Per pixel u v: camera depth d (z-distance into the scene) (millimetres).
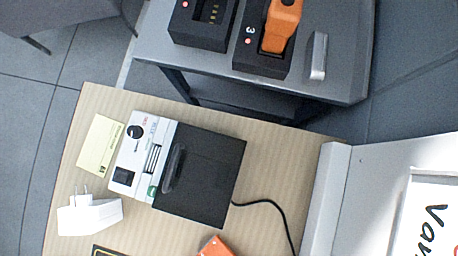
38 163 1363
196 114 504
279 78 499
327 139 492
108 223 406
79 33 1467
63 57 1448
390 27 432
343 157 426
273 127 498
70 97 1411
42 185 1345
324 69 446
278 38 408
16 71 1447
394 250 241
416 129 313
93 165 492
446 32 274
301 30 524
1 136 1391
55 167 1357
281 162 488
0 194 1341
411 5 366
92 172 490
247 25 477
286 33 378
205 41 479
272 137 495
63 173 494
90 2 1005
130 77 1418
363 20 494
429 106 294
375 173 337
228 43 517
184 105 507
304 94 511
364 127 470
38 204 1330
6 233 1307
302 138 493
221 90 881
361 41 488
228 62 518
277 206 472
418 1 345
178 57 522
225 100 876
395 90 383
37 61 1450
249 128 498
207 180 403
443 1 279
